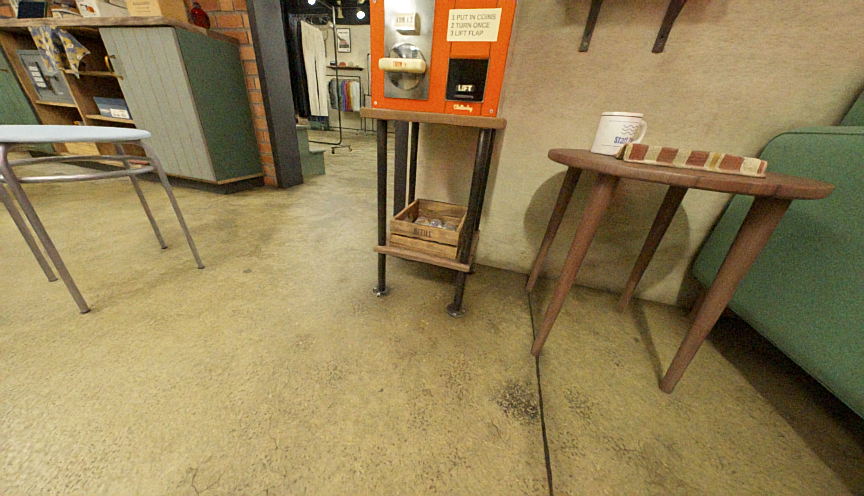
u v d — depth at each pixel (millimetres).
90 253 942
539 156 862
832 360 463
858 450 516
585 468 454
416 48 528
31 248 740
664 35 660
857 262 460
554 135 826
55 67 1463
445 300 849
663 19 656
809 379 668
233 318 709
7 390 499
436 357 643
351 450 452
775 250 589
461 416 519
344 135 6624
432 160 974
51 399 490
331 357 620
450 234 711
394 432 483
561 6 703
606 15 684
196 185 1699
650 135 755
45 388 508
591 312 850
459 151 932
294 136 1875
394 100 596
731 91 671
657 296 927
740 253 463
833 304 478
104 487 387
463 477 430
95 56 1707
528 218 953
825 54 602
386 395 546
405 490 409
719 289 494
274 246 1092
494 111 545
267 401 517
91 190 1543
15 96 1802
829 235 503
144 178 1831
